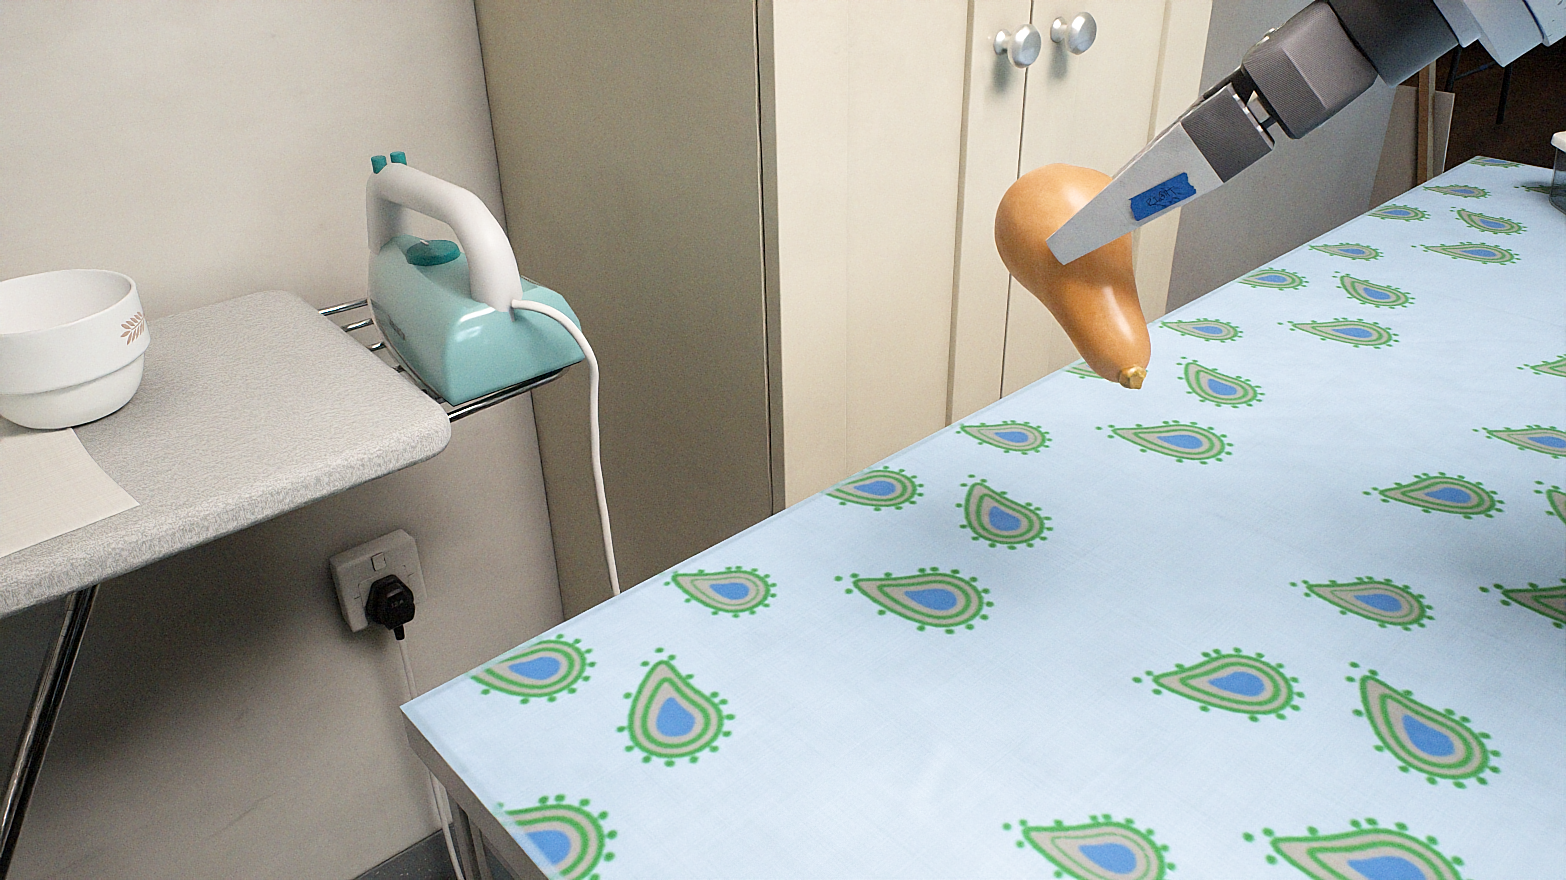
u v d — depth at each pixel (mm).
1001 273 1059
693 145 902
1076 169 559
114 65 925
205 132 986
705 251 939
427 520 1275
